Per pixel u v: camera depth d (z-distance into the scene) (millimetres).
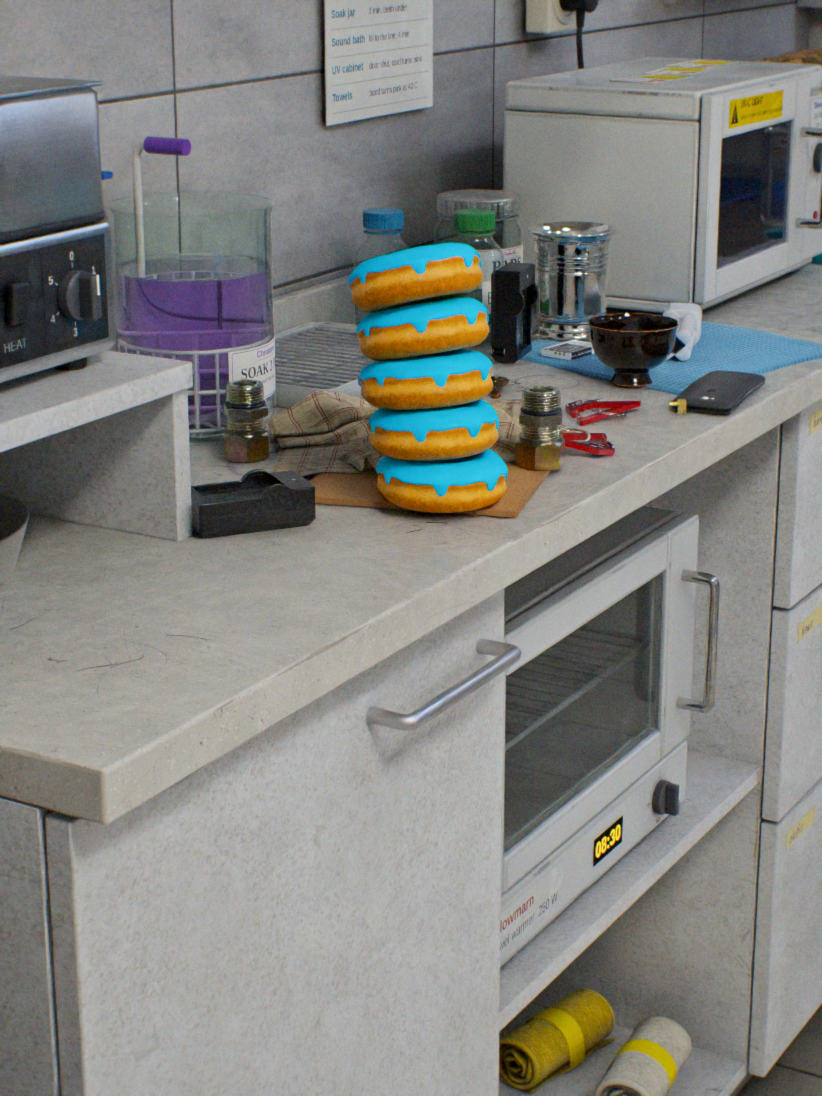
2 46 1677
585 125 2173
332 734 1345
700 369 1967
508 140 2221
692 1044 2279
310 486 1495
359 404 1743
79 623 1310
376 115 2161
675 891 2238
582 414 1813
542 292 2083
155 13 1838
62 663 1244
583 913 1841
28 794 1127
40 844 1133
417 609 1363
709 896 2219
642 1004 2298
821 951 2361
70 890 1133
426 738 1458
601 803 1850
